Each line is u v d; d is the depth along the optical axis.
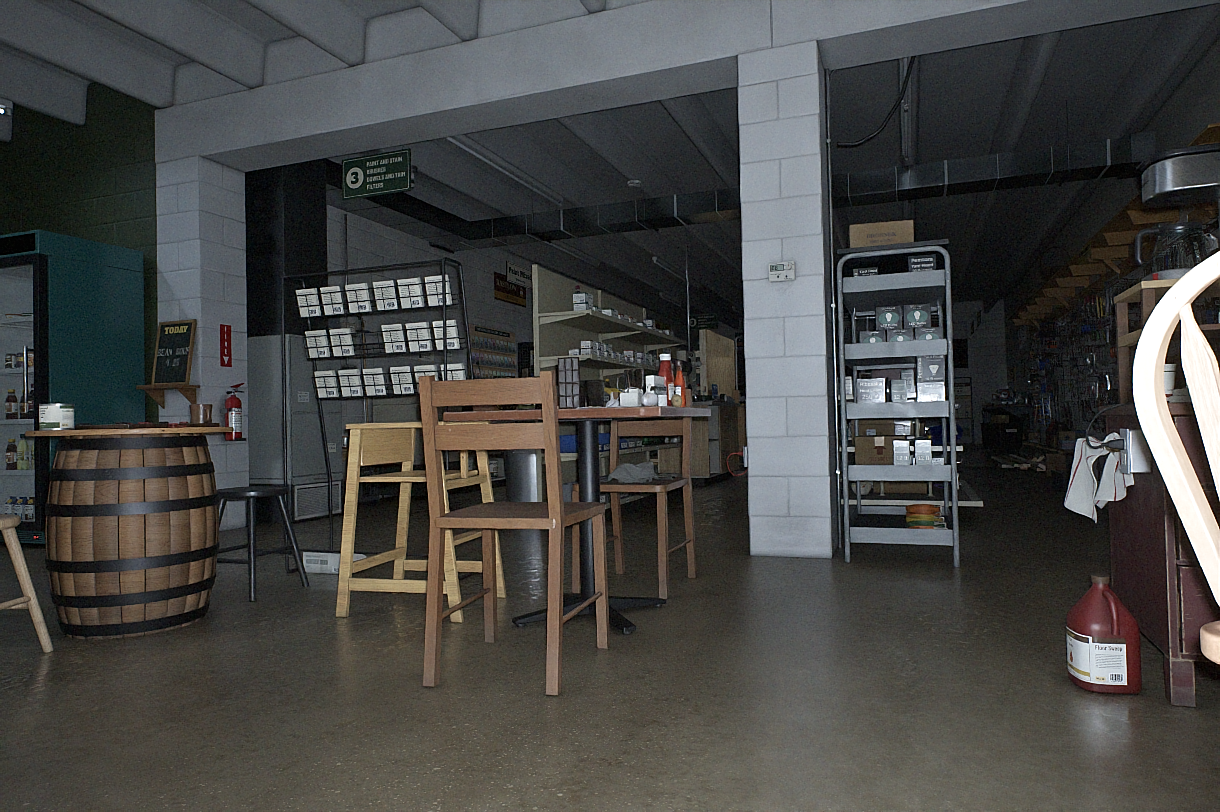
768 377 4.037
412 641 2.581
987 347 18.002
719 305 17.863
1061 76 6.097
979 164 6.804
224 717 1.935
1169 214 6.429
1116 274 7.613
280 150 5.379
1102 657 1.959
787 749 1.673
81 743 1.792
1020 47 5.574
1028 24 3.868
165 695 2.106
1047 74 6.055
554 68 4.484
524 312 10.920
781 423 4.011
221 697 2.080
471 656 2.398
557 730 1.805
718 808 1.426
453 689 2.102
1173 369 2.196
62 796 1.532
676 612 2.890
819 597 3.079
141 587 2.711
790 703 1.943
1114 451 2.141
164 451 2.798
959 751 1.644
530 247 10.862
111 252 5.322
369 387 3.923
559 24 4.476
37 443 4.855
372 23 4.995
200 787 1.557
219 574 3.864
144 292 5.609
